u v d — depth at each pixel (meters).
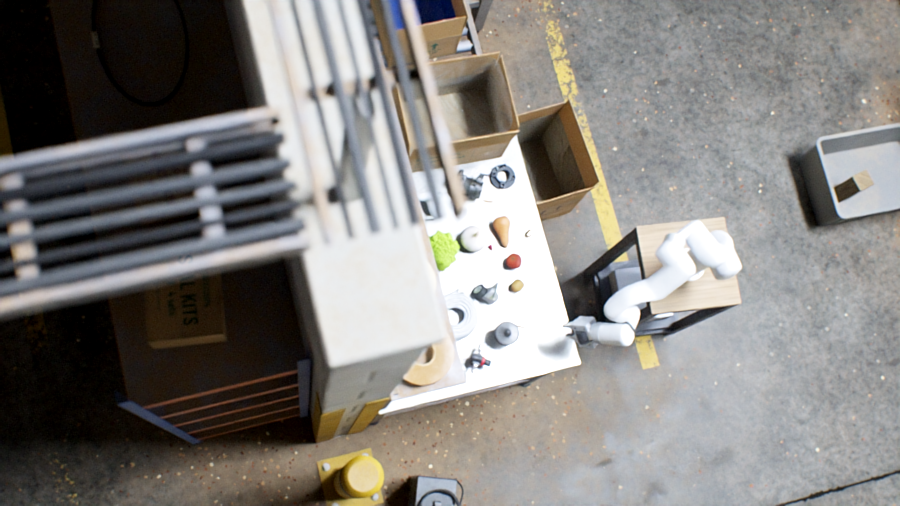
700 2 5.198
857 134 4.888
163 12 3.092
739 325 4.850
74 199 1.403
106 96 3.014
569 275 4.800
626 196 4.921
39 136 4.634
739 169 5.024
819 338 4.885
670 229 4.053
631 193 4.927
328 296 1.903
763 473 4.709
